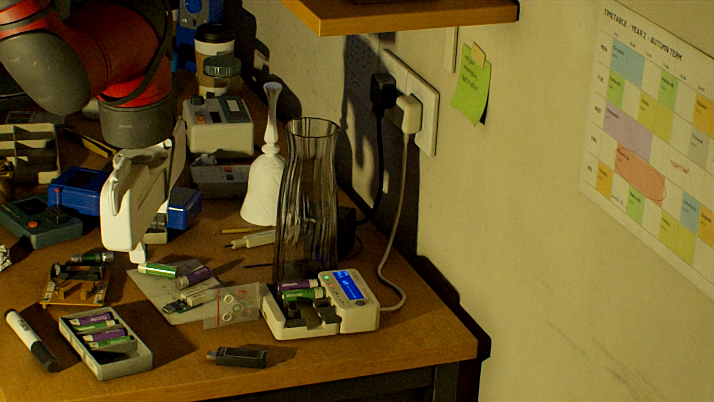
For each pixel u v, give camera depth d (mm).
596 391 1686
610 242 1626
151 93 1747
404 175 2054
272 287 1939
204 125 2317
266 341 1874
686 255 1491
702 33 1428
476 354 1909
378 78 2080
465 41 1894
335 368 1843
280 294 1913
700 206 1459
